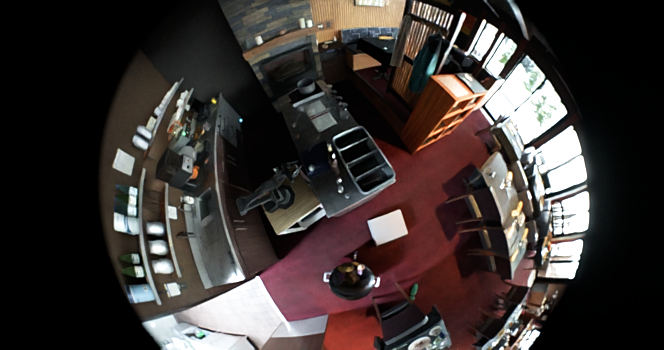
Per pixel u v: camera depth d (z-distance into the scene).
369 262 1.708
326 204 1.044
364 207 1.913
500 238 0.919
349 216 1.888
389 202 1.918
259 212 1.931
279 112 2.433
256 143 2.269
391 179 0.976
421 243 1.737
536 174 1.134
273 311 1.473
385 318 1.082
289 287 1.617
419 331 0.800
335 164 0.908
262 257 1.351
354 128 1.102
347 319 1.452
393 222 1.685
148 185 0.449
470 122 2.310
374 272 1.664
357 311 1.492
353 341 1.299
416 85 1.267
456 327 1.137
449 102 0.992
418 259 1.674
